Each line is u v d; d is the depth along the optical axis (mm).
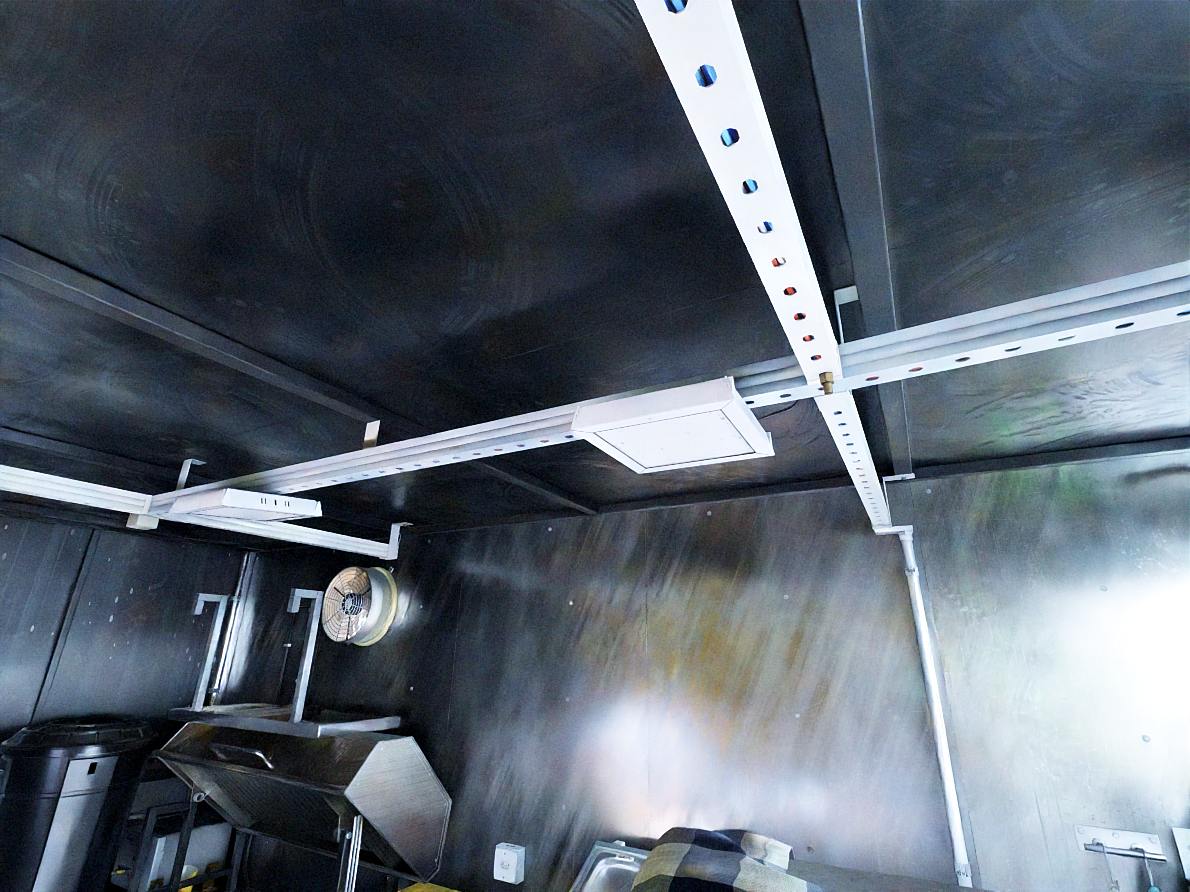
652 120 528
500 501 1911
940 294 774
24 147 569
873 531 1519
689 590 1719
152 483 1772
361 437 1346
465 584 2157
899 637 1416
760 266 485
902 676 1388
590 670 1797
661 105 513
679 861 233
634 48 465
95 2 439
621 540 1886
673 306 812
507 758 1846
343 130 544
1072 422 1185
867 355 673
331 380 1059
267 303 823
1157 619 1199
